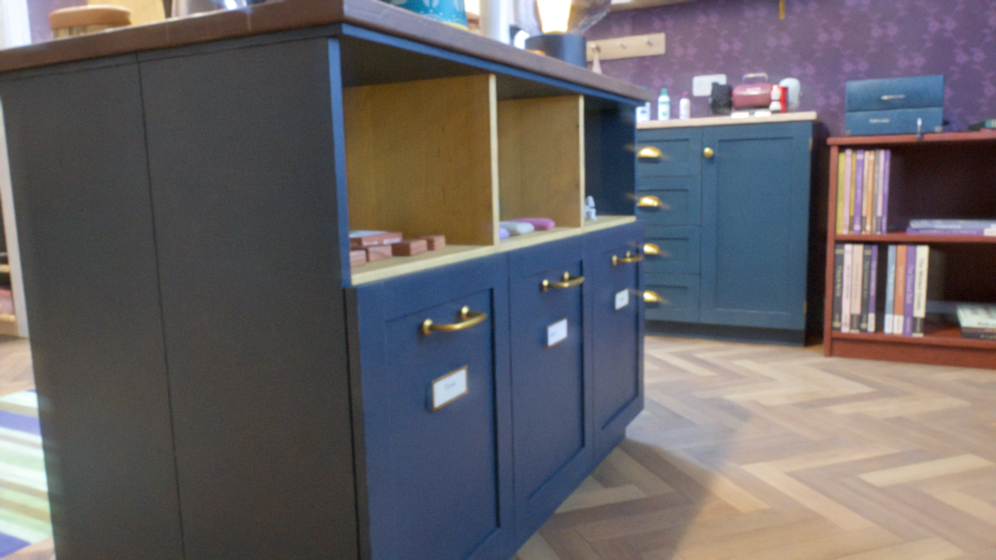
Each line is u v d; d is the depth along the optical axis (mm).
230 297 936
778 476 1689
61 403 1133
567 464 1457
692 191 2953
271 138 868
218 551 1014
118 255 1024
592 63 3529
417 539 993
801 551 1357
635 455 1836
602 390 1652
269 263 897
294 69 839
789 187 2795
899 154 2994
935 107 2487
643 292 1883
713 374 2544
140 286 1012
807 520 1475
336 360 870
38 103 1058
